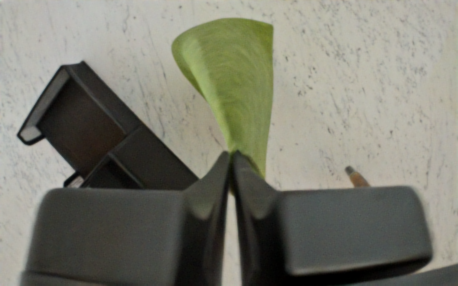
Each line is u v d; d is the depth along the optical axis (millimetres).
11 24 306
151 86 326
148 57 317
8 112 340
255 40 283
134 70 321
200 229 52
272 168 347
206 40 234
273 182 351
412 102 317
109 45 314
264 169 242
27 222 388
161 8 301
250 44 262
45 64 321
